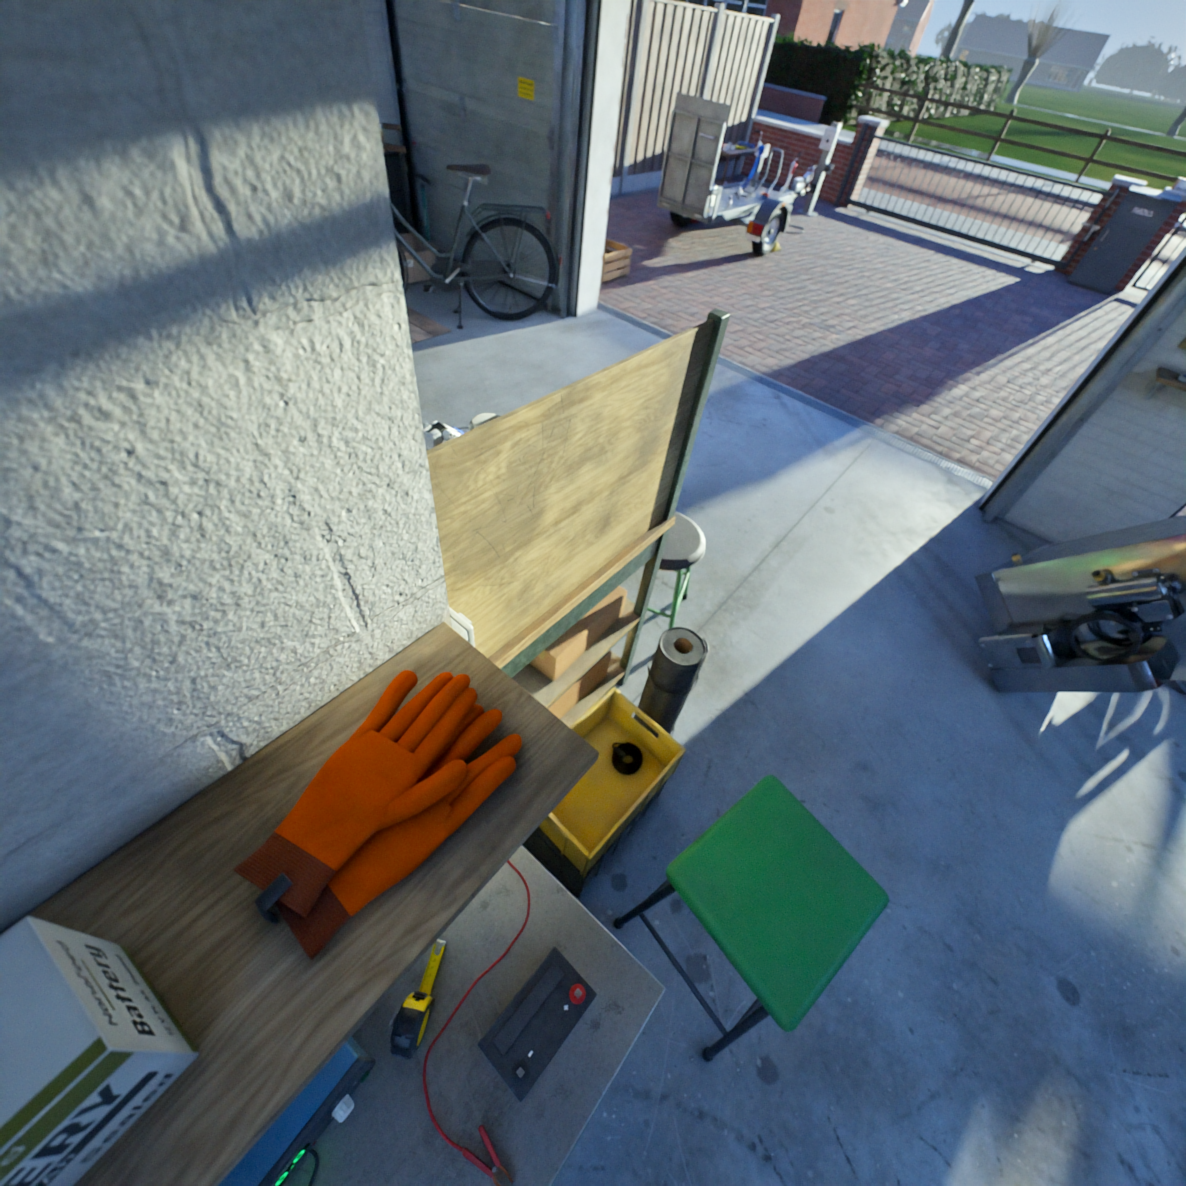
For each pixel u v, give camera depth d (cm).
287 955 40.5
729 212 561.2
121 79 22.5
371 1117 74.3
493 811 49.2
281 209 29.2
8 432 25.6
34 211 22.6
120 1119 32.5
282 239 30.0
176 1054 33.9
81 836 40.6
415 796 46.3
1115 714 229.1
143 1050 30.9
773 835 118.4
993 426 396.5
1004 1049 146.6
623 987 87.5
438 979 85.3
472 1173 72.0
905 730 211.0
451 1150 73.2
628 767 161.6
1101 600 191.3
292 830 43.2
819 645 234.8
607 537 123.7
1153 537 186.2
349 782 45.9
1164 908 177.1
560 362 381.1
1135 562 186.9
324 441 38.7
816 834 119.6
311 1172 70.4
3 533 27.4
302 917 40.9
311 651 49.0
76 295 24.9
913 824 185.9
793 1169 126.3
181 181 25.6
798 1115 132.7
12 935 31.0
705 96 744.1
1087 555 198.6
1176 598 179.9
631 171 714.4
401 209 448.5
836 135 705.6
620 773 162.0
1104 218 676.6
